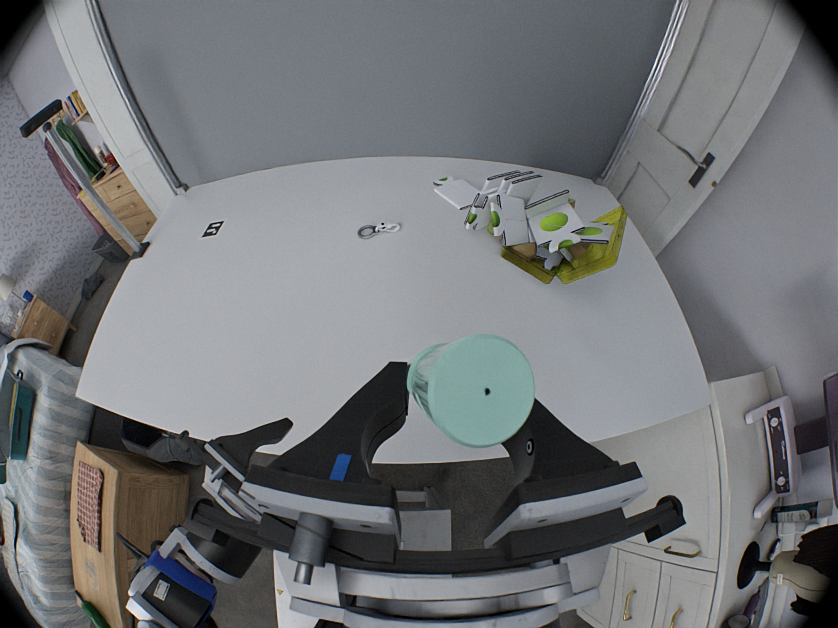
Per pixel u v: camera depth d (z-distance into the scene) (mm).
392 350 403
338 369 386
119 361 362
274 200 594
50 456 313
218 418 335
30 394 314
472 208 463
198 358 382
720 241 571
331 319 427
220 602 564
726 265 556
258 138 587
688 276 766
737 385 364
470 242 520
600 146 598
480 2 300
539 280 478
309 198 592
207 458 157
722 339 584
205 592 87
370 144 658
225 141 567
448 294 455
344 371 385
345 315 431
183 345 392
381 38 389
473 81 488
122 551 346
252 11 263
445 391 59
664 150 631
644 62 318
